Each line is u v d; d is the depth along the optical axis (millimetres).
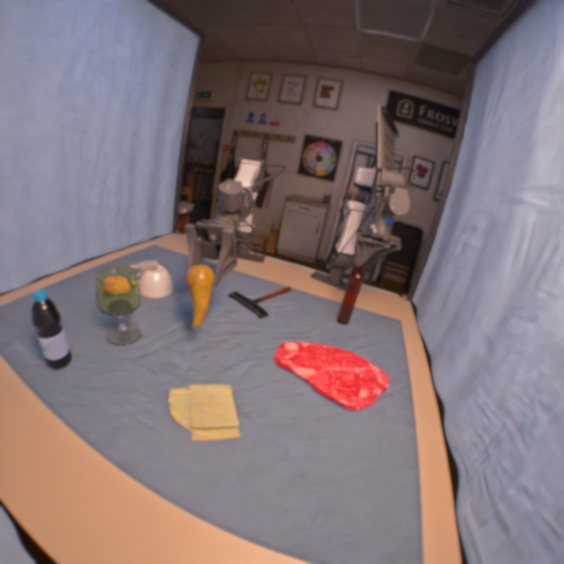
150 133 929
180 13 1893
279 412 456
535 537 149
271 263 1154
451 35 1507
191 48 913
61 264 724
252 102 3419
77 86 557
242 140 3667
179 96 994
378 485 333
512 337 347
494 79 523
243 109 3491
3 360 358
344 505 300
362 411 485
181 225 3537
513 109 442
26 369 365
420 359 680
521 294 358
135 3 571
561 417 190
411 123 2921
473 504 257
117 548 187
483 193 580
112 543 190
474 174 639
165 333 594
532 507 171
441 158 2988
